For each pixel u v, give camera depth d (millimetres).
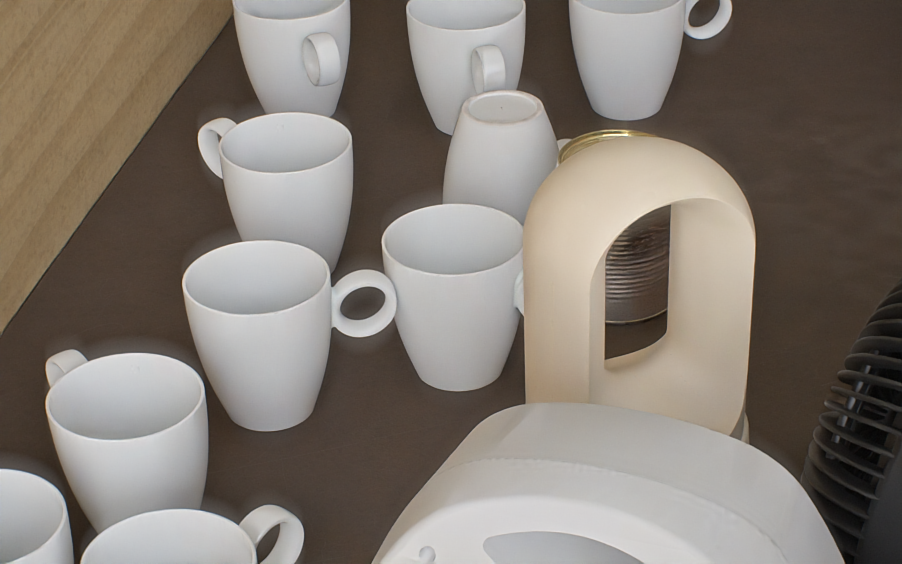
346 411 1267
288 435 1249
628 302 1323
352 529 1175
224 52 1674
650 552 781
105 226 1456
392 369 1302
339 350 1321
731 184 999
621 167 982
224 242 1433
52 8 1369
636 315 1330
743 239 1007
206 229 1448
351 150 1344
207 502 1199
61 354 1166
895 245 1402
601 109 1557
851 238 1411
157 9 1559
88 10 1429
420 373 1282
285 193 1322
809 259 1391
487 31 1475
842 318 1332
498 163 1364
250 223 1347
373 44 1676
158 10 1561
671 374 1065
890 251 1396
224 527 1034
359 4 1739
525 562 806
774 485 821
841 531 900
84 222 1462
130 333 1345
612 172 982
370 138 1547
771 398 1264
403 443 1239
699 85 1600
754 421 1245
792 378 1280
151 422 1177
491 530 801
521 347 1317
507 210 1379
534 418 846
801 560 811
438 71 1499
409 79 1624
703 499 796
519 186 1372
